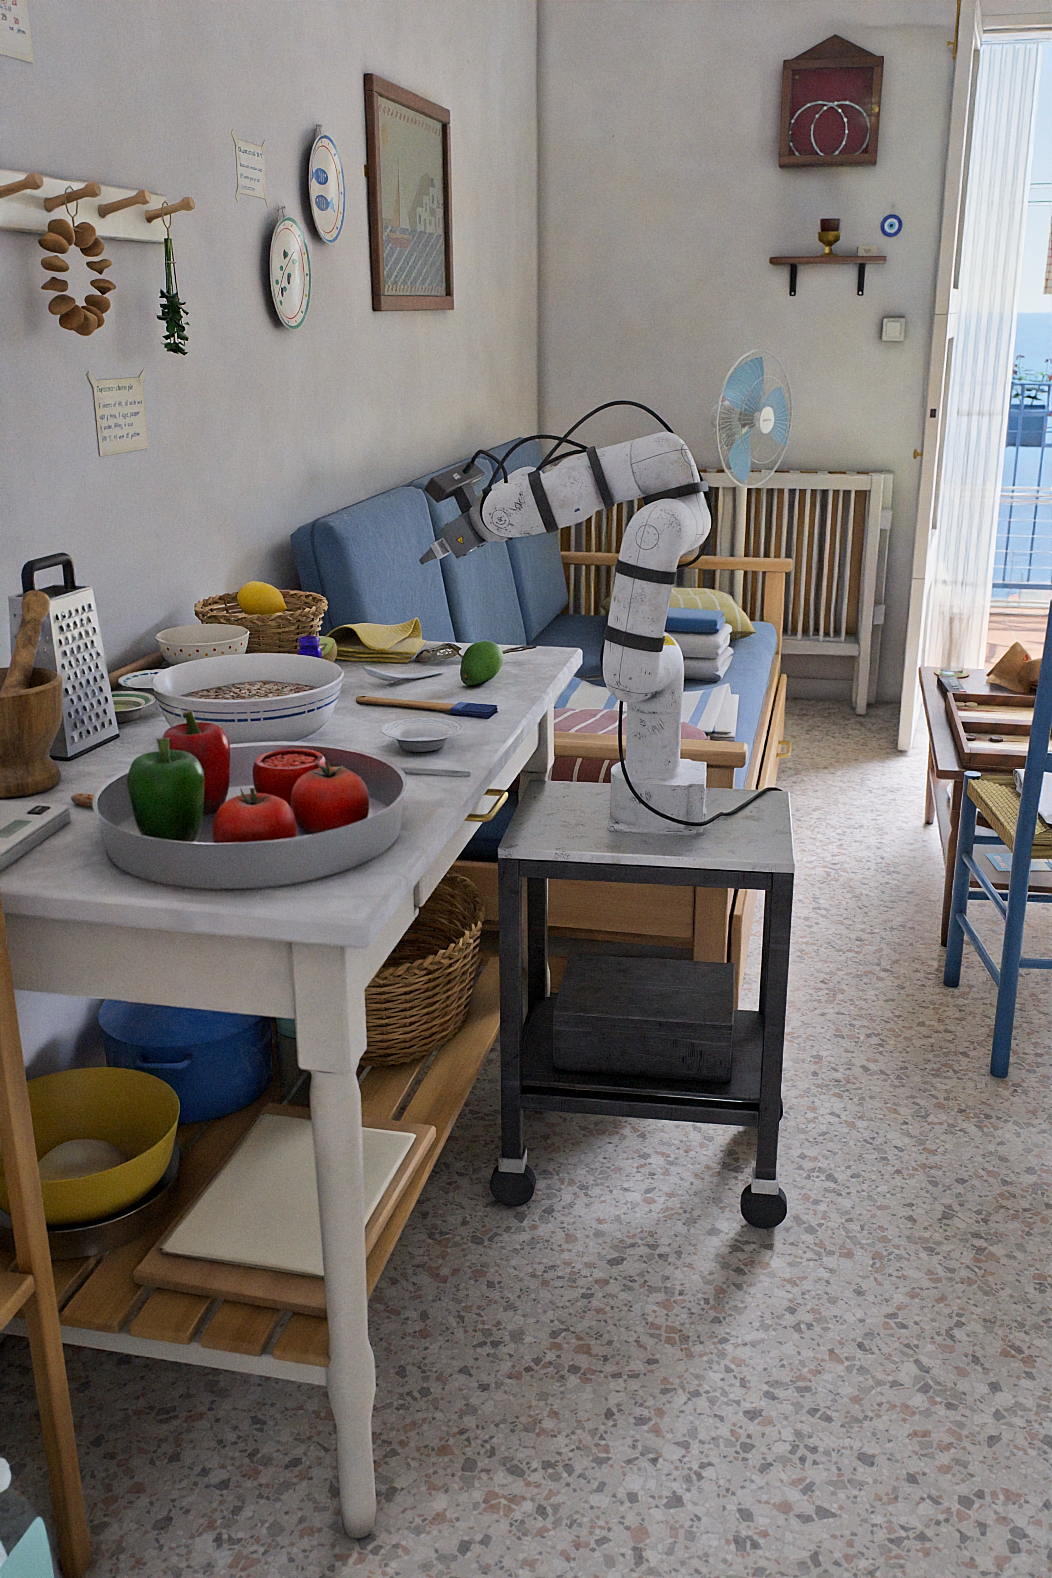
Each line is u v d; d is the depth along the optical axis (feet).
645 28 14.547
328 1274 4.869
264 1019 6.577
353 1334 4.942
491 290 13.613
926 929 10.322
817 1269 6.700
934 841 12.005
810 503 15.503
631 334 15.543
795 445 15.537
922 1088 8.236
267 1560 5.162
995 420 15.527
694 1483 5.489
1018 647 11.549
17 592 6.058
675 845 6.550
